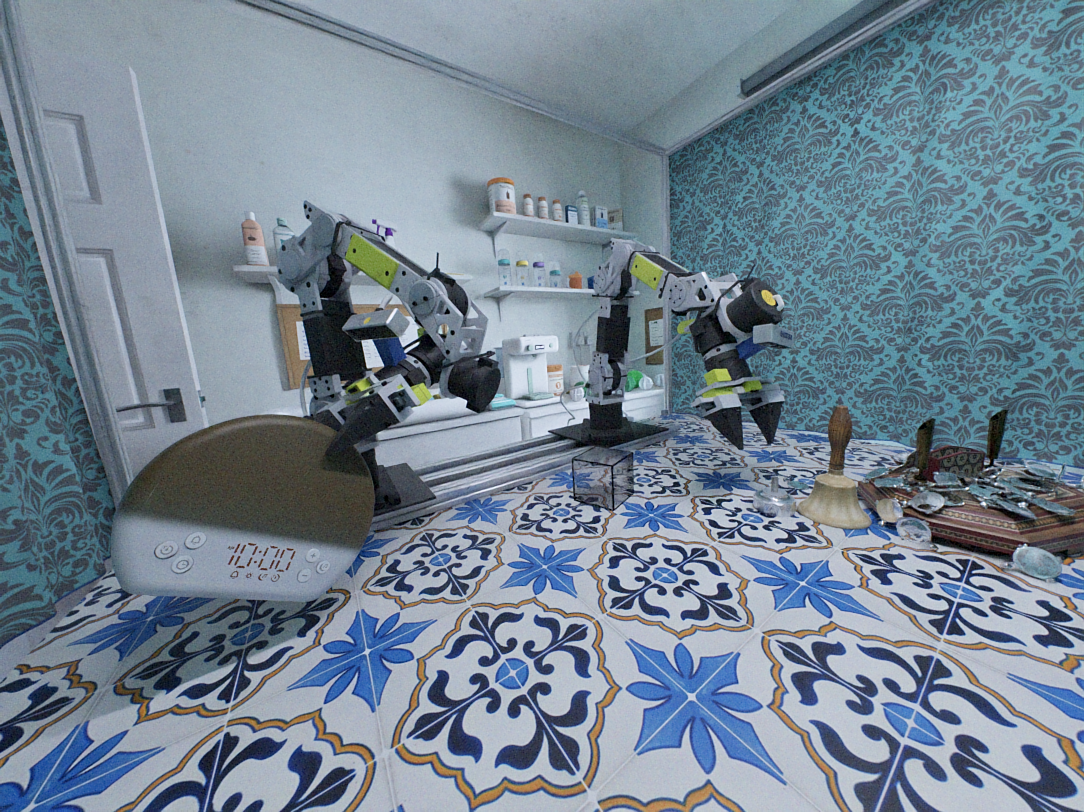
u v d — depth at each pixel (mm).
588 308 2073
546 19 1268
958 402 669
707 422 1059
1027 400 603
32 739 246
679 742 223
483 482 624
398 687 274
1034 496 391
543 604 354
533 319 1884
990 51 575
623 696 255
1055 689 234
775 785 197
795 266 856
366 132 1394
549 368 1748
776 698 245
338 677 286
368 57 1370
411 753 227
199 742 240
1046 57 529
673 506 543
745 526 472
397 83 1433
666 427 914
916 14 640
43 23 949
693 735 226
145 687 285
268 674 292
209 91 1144
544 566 416
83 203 938
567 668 281
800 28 1257
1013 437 619
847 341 793
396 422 358
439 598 373
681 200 1090
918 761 202
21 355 394
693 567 395
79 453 474
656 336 2015
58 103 895
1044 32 526
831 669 263
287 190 1281
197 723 254
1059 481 391
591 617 333
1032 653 261
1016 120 561
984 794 184
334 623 346
